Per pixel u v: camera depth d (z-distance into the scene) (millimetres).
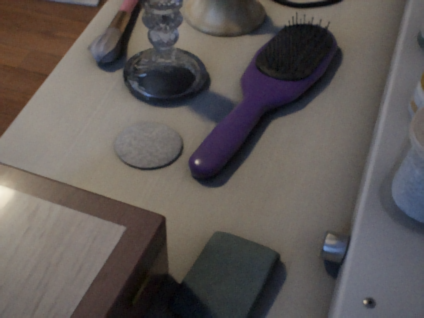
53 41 1681
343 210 481
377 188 453
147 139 515
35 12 1758
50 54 1647
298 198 487
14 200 370
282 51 568
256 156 513
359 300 394
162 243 381
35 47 1662
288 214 477
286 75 548
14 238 353
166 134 519
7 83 1570
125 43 598
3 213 363
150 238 357
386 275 407
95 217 364
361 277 405
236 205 480
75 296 331
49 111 536
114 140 518
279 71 550
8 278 337
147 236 358
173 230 463
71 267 342
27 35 1693
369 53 602
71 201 371
